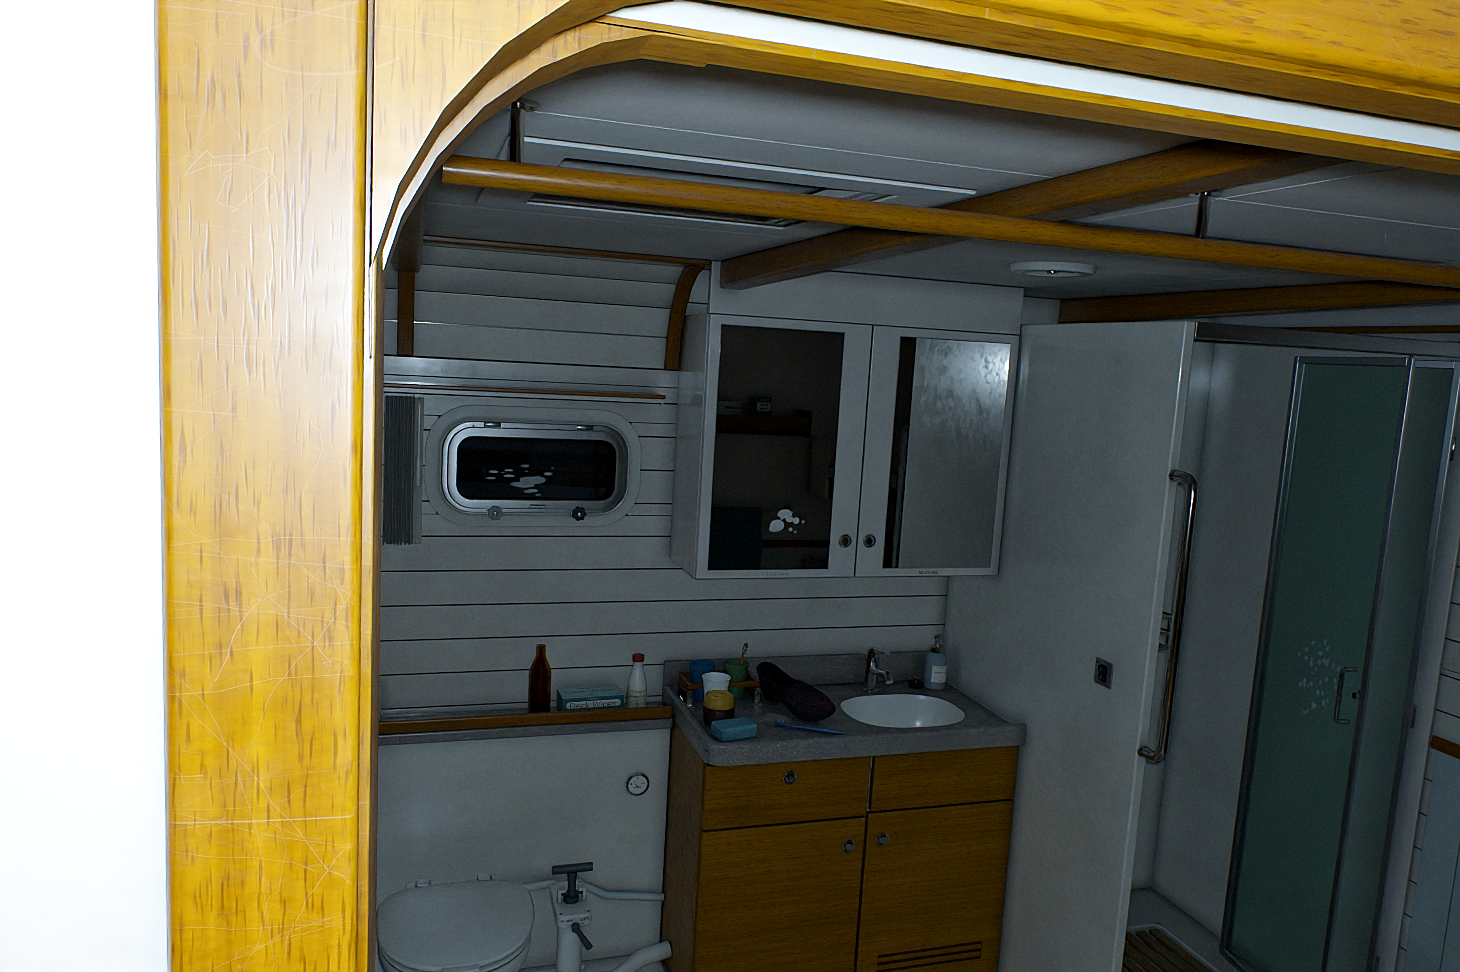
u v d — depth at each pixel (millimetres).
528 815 2701
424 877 2639
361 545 300
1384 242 1566
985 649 2926
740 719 2605
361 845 319
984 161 1132
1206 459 3330
